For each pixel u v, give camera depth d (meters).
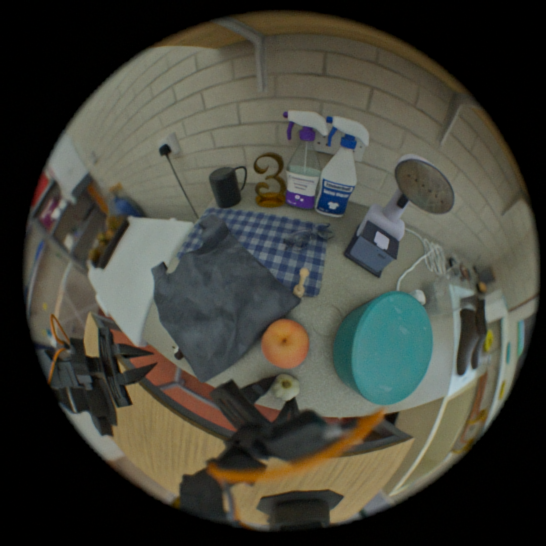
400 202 0.197
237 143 0.332
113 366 0.095
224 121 0.260
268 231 0.361
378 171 0.298
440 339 0.218
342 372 0.192
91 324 0.188
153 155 0.350
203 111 0.219
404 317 0.181
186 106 0.188
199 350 0.217
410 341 0.162
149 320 0.259
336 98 0.160
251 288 0.269
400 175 0.123
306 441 0.056
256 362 0.236
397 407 0.164
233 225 0.373
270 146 0.331
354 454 0.105
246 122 0.265
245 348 0.225
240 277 0.285
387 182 0.314
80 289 0.685
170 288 0.293
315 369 0.229
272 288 0.260
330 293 0.293
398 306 0.190
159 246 0.420
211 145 0.340
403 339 0.165
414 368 0.140
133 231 0.475
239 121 0.262
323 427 0.062
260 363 0.235
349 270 0.316
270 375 0.225
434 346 0.214
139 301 0.327
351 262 0.325
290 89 0.163
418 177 0.105
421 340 0.159
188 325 0.233
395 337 0.168
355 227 0.374
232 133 0.300
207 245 0.301
